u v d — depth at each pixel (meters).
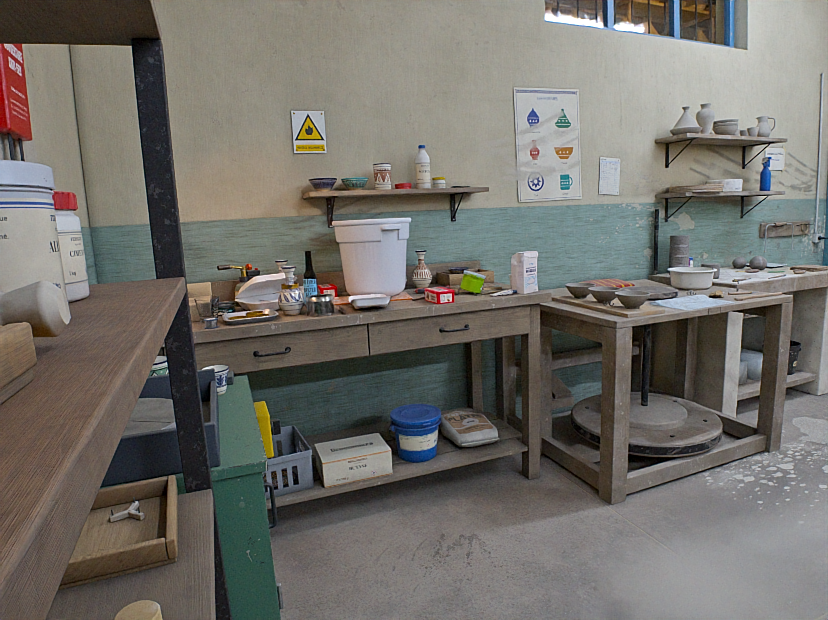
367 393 2.660
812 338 3.121
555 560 1.775
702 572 1.659
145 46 0.624
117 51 2.060
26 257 0.324
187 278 2.280
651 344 3.249
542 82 2.772
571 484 2.281
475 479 2.374
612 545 1.836
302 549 1.907
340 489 2.025
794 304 3.209
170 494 0.652
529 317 2.198
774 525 1.873
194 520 0.645
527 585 1.659
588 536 1.899
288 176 2.377
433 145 2.604
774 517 1.922
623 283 2.912
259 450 0.894
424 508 2.153
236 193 2.307
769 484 2.160
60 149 1.781
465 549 1.866
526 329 2.200
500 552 1.838
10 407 0.179
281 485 1.983
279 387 2.495
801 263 3.752
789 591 1.532
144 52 0.625
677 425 2.416
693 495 2.124
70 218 0.466
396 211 2.584
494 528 1.986
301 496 1.980
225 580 0.757
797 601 1.488
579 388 3.146
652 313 2.058
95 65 2.039
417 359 2.733
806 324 3.149
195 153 2.223
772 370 2.385
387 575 1.745
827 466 2.260
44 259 0.338
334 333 1.906
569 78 2.828
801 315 3.174
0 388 0.178
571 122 2.866
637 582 1.636
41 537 0.107
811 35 3.487
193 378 0.701
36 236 0.332
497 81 2.678
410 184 2.466
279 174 2.361
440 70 2.561
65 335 0.310
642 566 1.712
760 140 3.099
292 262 2.435
